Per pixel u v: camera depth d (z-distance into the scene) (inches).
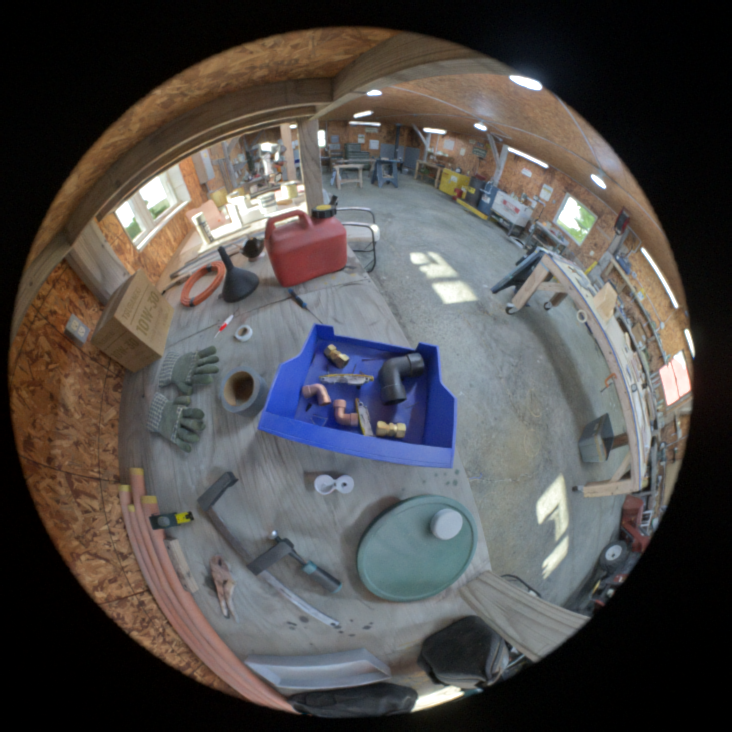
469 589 7.43
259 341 18.57
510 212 103.25
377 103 52.84
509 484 43.42
